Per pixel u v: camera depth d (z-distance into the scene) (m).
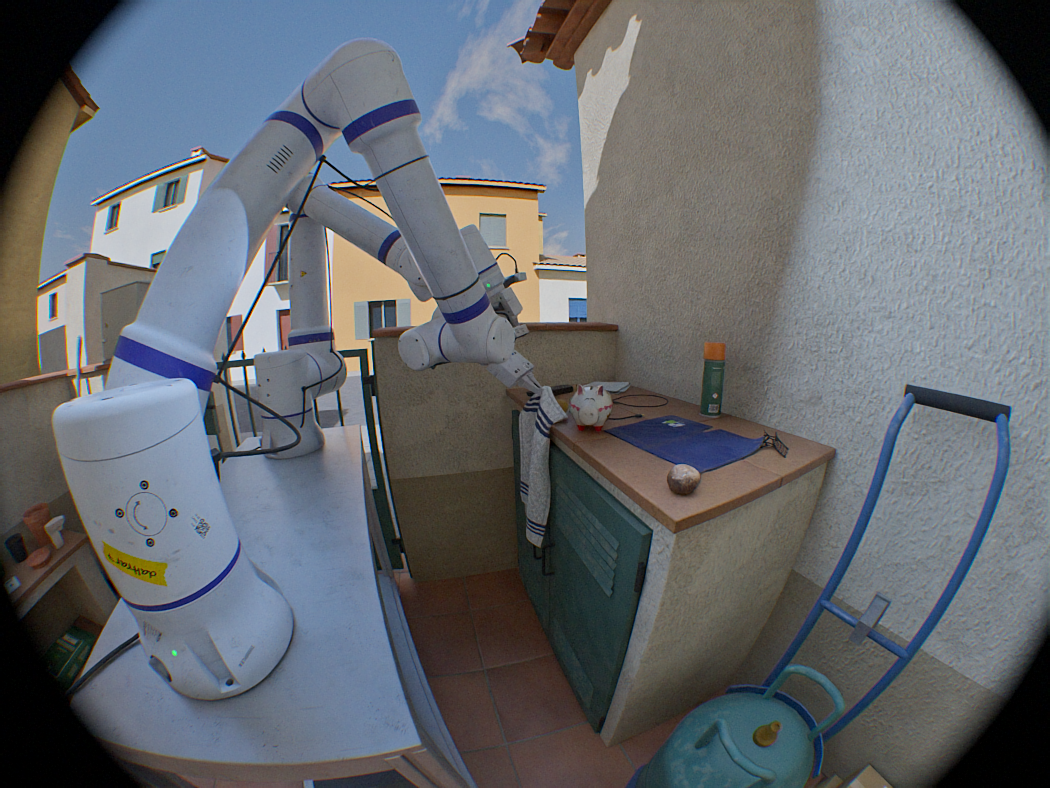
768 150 0.531
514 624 1.043
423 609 1.089
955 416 0.247
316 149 0.367
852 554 0.327
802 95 0.384
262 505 0.464
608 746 0.521
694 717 0.349
